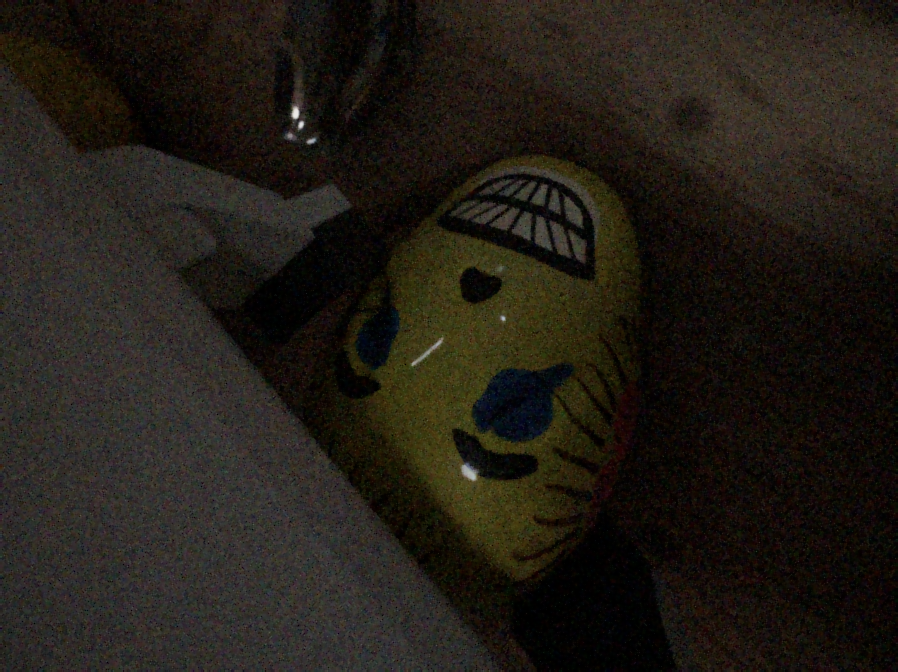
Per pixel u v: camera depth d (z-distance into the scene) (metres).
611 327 0.068
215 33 0.128
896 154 0.069
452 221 0.077
